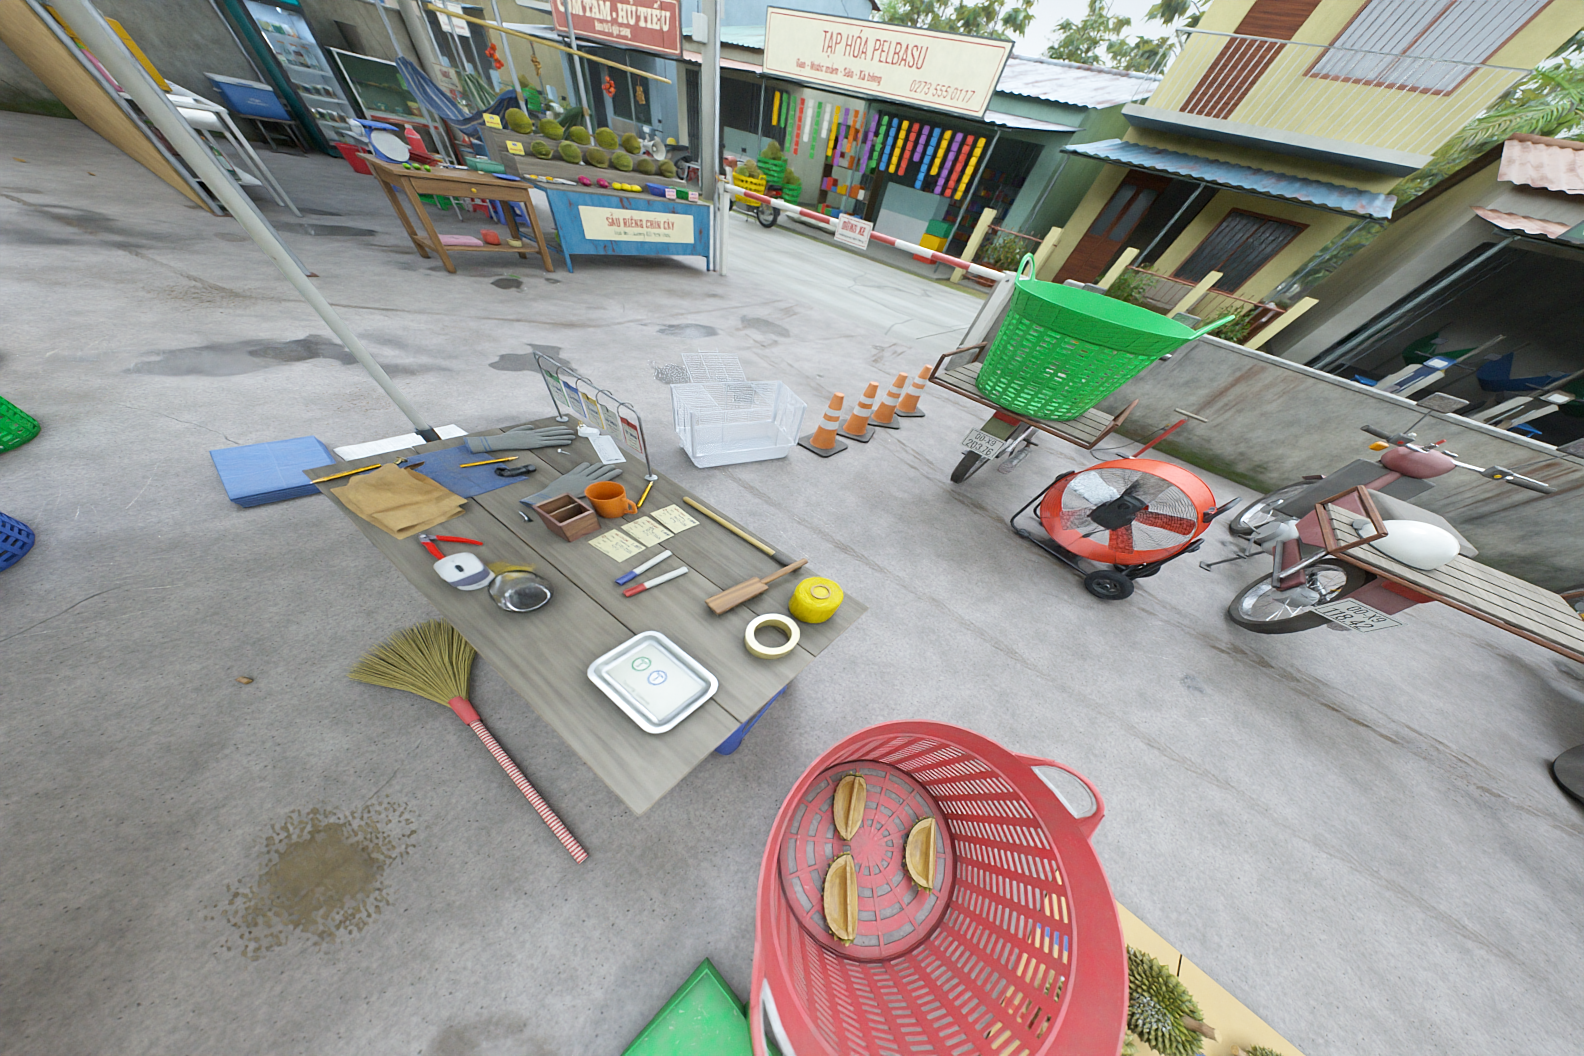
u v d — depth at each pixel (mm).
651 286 4216
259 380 2010
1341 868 1322
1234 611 2075
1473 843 1476
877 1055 680
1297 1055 979
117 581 1235
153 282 2460
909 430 2985
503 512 909
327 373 2153
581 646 727
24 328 1954
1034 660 1689
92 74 2691
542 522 910
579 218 3754
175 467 1561
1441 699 1999
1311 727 1717
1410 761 1689
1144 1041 886
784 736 1284
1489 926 1282
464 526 863
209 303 2411
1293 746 1630
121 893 822
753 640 753
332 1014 769
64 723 986
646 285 4208
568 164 3704
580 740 622
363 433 1886
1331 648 2118
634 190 4063
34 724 975
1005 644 1721
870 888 1055
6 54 4101
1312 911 1216
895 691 1468
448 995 810
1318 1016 1044
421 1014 788
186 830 900
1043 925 847
